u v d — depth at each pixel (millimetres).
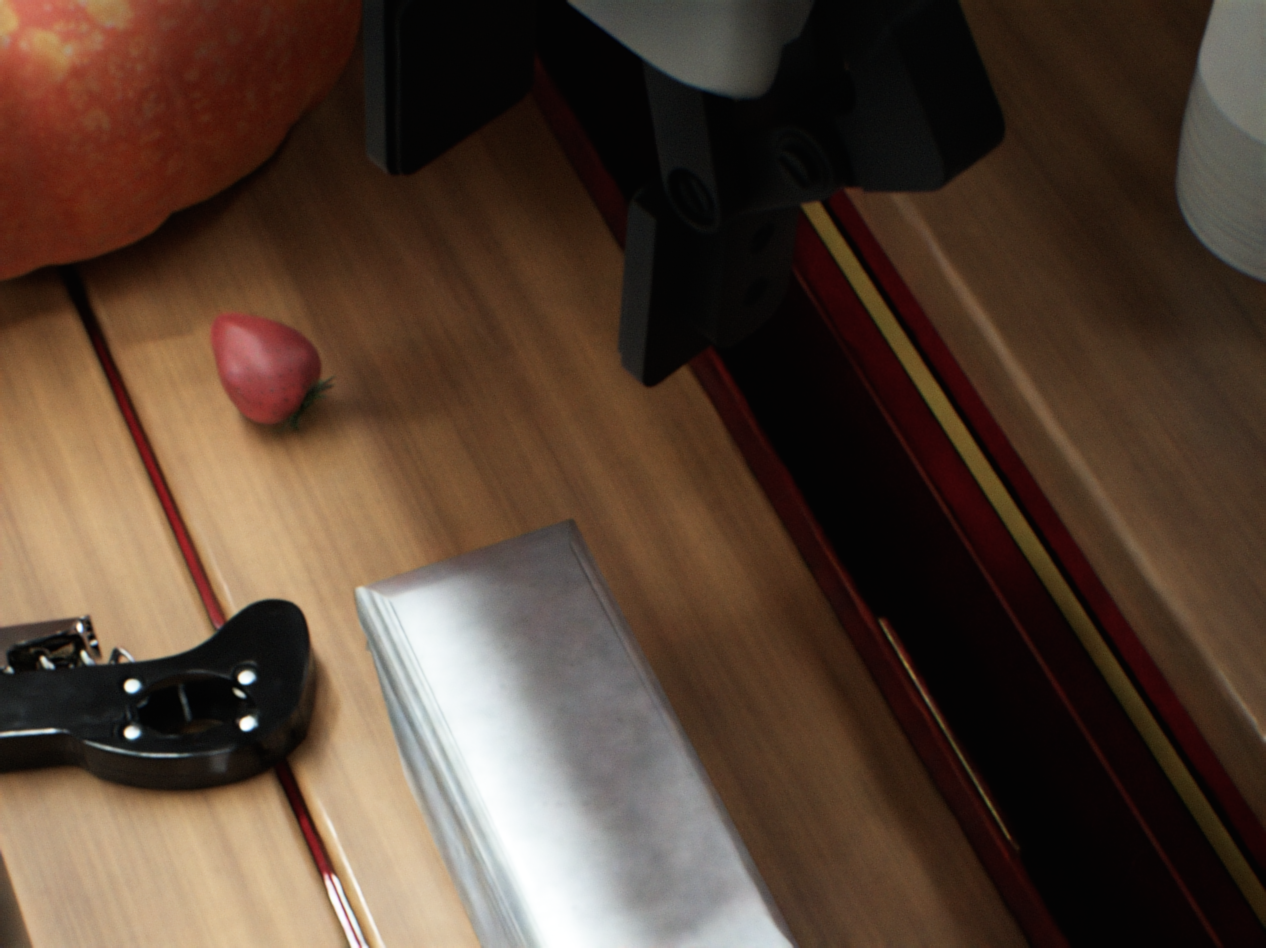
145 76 740
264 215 810
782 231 496
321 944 679
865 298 773
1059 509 663
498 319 784
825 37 469
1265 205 657
